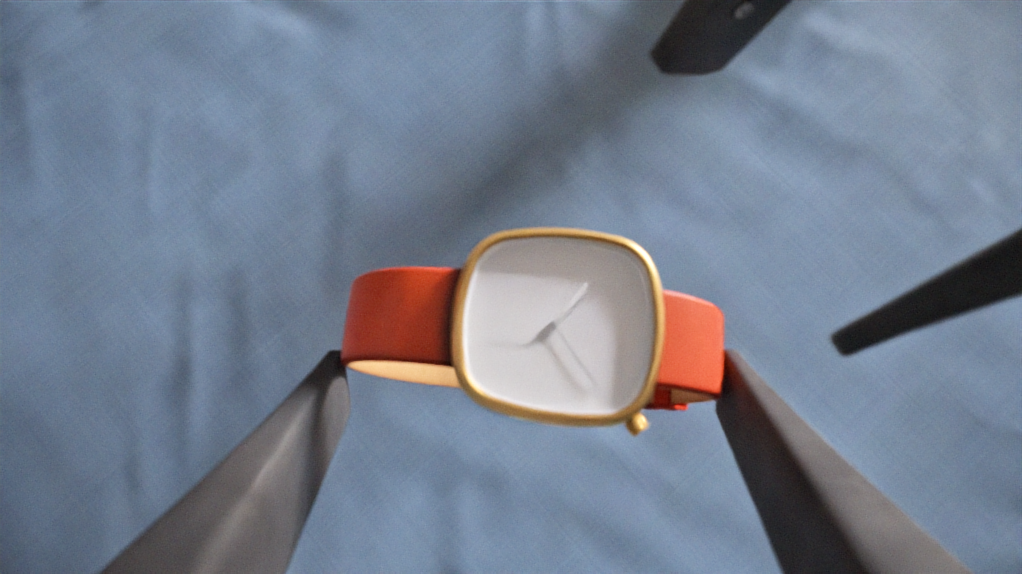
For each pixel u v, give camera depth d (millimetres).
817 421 327
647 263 142
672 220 349
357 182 356
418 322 143
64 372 338
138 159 360
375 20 375
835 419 327
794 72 365
